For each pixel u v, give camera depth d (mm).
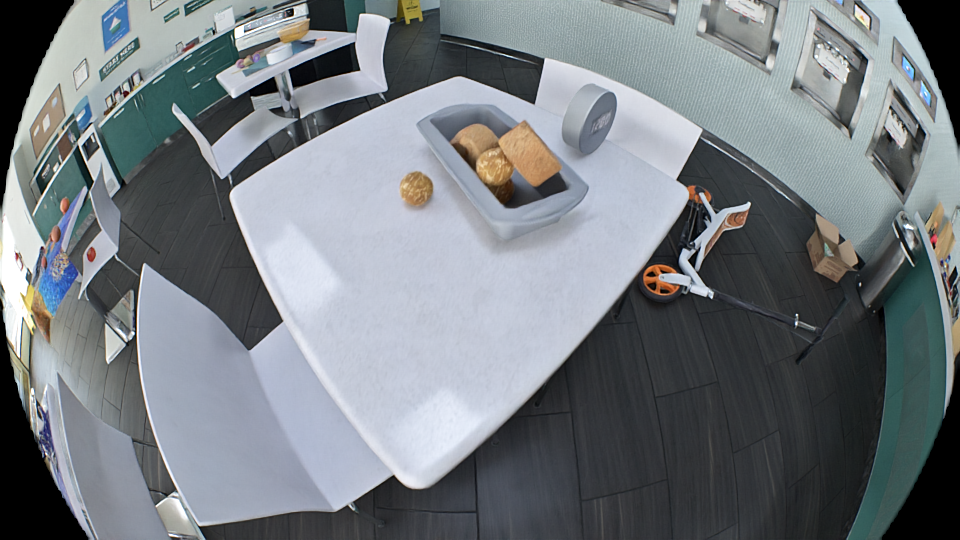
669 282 1284
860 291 1197
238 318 1158
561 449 921
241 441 358
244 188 488
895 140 704
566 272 387
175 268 1302
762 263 1384
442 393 300
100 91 1180
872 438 557
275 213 445
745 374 1026
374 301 359
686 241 1460
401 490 828
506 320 349
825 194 1465
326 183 485
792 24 979
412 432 275
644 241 420
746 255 1416
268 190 480
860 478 442
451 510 797
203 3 1824
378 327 340
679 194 485
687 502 751
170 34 1720
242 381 504
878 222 1065
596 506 792
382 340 331
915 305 551
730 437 875
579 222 437
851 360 944
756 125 1706
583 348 1139
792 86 1280
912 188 595
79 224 1396
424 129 471
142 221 1554
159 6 1289
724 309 1222
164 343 328
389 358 320
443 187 475
